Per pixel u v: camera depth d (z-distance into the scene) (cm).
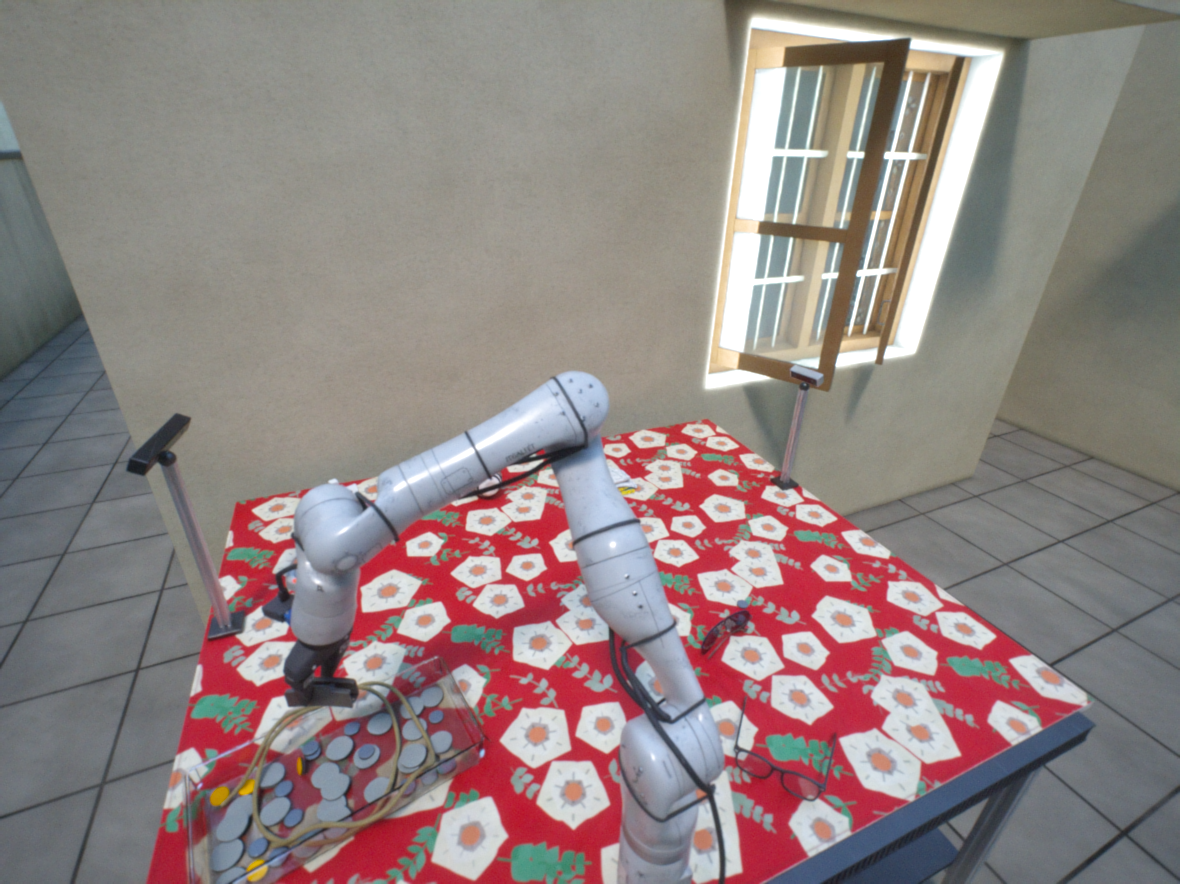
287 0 125.3
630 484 165.5
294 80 131.5
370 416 172.3
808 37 193.1
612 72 160.1
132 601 235.9
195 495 160.7
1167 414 334.0
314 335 156.2
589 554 67.5
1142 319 337.1
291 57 129.6
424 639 114.9
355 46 133.6
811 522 154.5
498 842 81.9
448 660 110.4
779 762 93.7
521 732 97.3
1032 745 97.9
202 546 106.3
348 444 173.1
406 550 139.6
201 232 136.1
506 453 67.1
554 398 69.1
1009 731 99.9
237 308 145.8
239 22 123.5
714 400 229.1
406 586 128.4
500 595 126.6
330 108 136.5
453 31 140.4
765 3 170.1
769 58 181.2
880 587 132.1
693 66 169.0
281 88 131.1
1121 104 329.6
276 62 128.8
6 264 476.7
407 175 149.4
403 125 144.3
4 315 460.0
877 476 301.5
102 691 197.7
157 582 246.2
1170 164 315.2
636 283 191.6
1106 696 206.4
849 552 143.4
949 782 91.8
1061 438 386.1
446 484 65.4
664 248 190.5
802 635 118.4
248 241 140.8
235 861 78.2
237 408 155.7
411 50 138.4
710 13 164.6
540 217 168.7
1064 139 251.7
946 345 278.7
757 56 183.1
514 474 173.0
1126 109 328.0
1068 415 380.0
